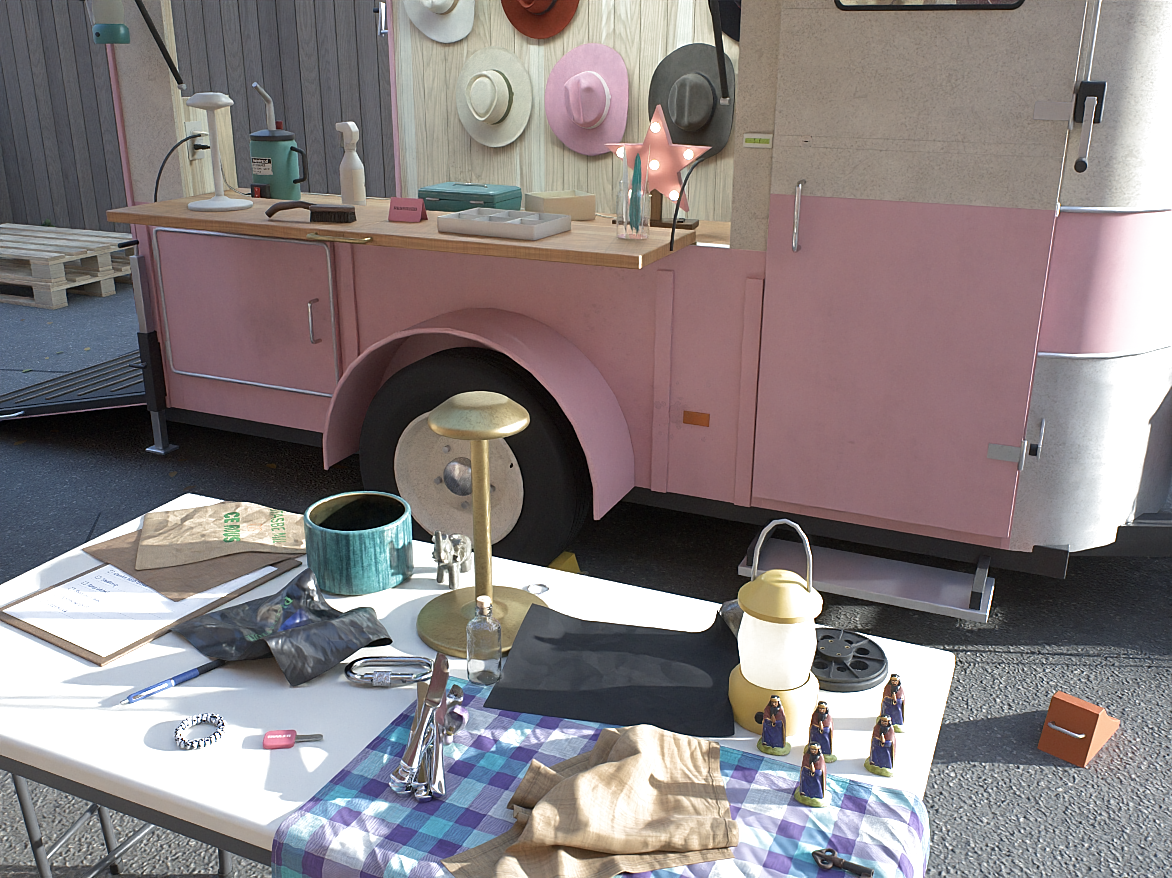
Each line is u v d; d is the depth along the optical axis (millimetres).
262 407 3431
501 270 2935
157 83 3212
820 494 2729
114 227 8045
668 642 1345
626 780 1033
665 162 2890
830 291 2563
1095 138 2278
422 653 1320
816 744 1051
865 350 2572
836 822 1036
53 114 7953
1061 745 2340
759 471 2777
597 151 4266
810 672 1191
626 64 4137
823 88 2431
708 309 2730
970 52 2290
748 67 2511
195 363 3463
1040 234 2342
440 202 3064
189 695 1234
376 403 2959
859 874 965
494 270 2944
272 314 3275
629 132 4214
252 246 3228
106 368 4674
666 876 968
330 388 3272
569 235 2596
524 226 2524
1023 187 2328
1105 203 2319
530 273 2902
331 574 1440
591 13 4132
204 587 1462
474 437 1238
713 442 2836
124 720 1188
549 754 1133
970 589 2579
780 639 1133
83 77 7725
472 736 1162
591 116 4144
